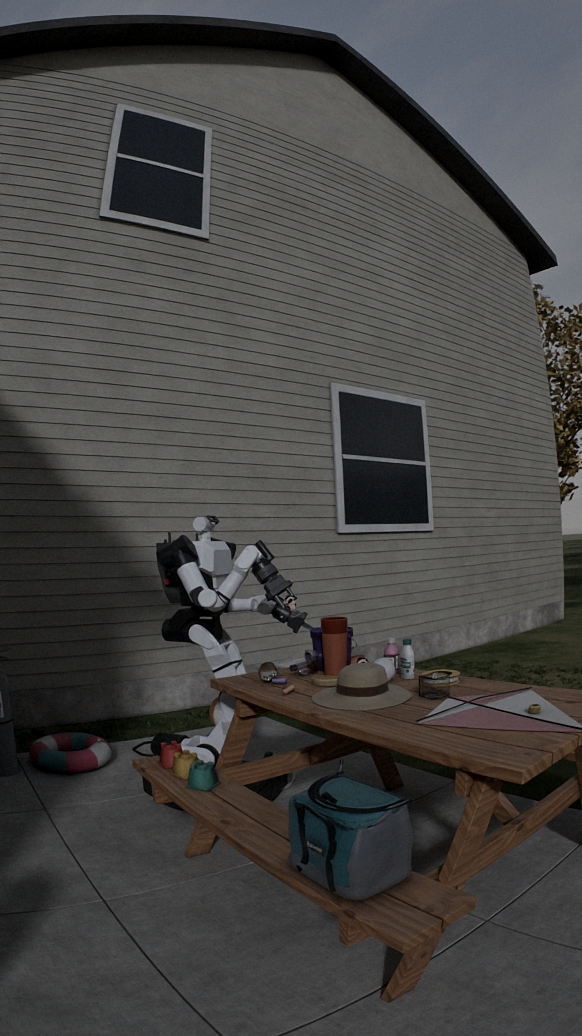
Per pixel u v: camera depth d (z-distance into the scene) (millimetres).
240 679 2353
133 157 4484
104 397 4288
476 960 1192
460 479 6636
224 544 2759
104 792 2673
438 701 1837
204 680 4555
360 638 5536
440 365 6637
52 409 4045
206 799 1748
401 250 6481
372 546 5721
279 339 5295
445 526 6392
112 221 4395
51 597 3924
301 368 5409
